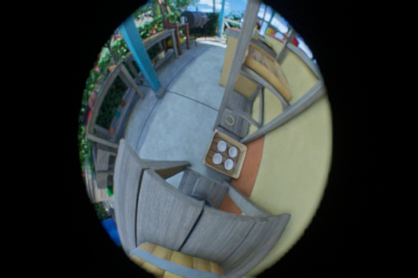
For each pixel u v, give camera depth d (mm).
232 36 374
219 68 1202
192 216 86
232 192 486
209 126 926
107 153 435
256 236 65
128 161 97
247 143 761
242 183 548
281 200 146
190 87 1059
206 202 516
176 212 86
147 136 877
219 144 845
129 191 82
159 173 218
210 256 55
